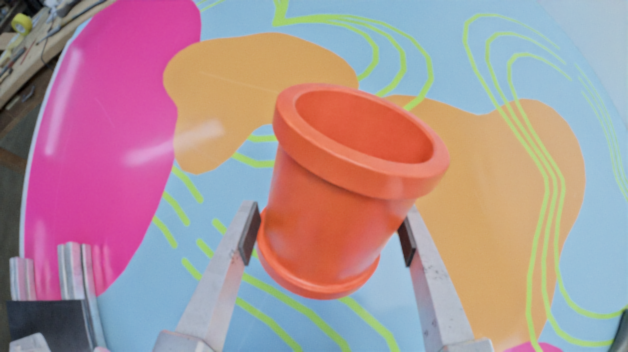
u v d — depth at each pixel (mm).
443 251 242
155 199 289
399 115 123
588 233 217
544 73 308
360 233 95
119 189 298
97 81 385
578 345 168
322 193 88
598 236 212
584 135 264
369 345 218
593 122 269
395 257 246
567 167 252
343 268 111
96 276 260
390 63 325
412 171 76
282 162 99
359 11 367
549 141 268
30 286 245
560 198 241
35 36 658
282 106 91
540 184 251
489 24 349
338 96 126
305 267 114
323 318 232
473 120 288
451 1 373
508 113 287
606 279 188
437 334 67
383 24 353
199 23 395
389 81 315
